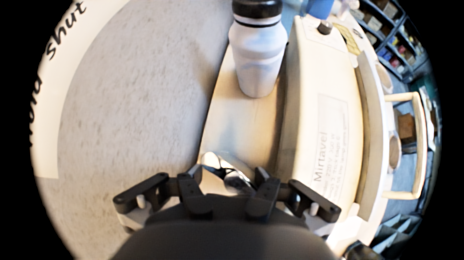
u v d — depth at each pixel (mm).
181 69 153
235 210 59
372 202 62
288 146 152
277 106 232
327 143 111
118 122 78
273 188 75
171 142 165
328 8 204
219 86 257
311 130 117
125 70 73
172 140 167
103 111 61
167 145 157
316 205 56
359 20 619
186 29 132
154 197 69
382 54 803
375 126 85
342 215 90
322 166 108
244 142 228
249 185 120
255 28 95
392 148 148
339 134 110
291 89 176
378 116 80
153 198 67
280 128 223
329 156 108
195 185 73
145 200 59
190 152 228
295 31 153
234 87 251
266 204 53
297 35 147
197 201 52
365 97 105
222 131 237
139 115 102
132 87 86
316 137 114
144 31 74
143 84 98
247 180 126
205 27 175
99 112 57
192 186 71
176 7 94
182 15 112
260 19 84
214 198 69
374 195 63
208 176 225
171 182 89
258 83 183
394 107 642
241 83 210
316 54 132
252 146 225
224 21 241
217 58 265
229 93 250
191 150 231
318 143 113
